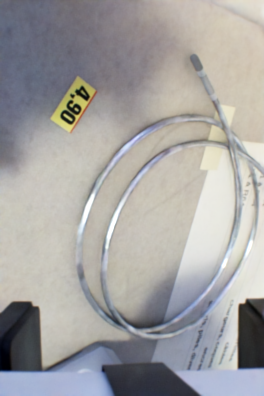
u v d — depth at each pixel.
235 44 0.354
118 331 0.382
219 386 0.071
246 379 0.075
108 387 0.071
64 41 0.275
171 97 0.335
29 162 0.288
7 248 0.298
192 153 0.365
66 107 0.289
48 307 0.333
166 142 0.346
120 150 0.321
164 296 0.401
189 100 0.346
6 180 0.283
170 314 0.413
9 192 0.286
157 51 0.315
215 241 0.416
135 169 0.338
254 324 0.131
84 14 0.276
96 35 0.285
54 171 0.300
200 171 0.376
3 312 0.139
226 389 0.069
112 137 0.317
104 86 0.301
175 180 0.364
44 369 0.350
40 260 0.316
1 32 0.251
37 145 0.287
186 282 0.411
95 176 0.320
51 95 0.281
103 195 0.329
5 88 0.264
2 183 0.282
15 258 0.304
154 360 0.422
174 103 0.338
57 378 0.078
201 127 0.361
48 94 0.280
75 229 0.324
